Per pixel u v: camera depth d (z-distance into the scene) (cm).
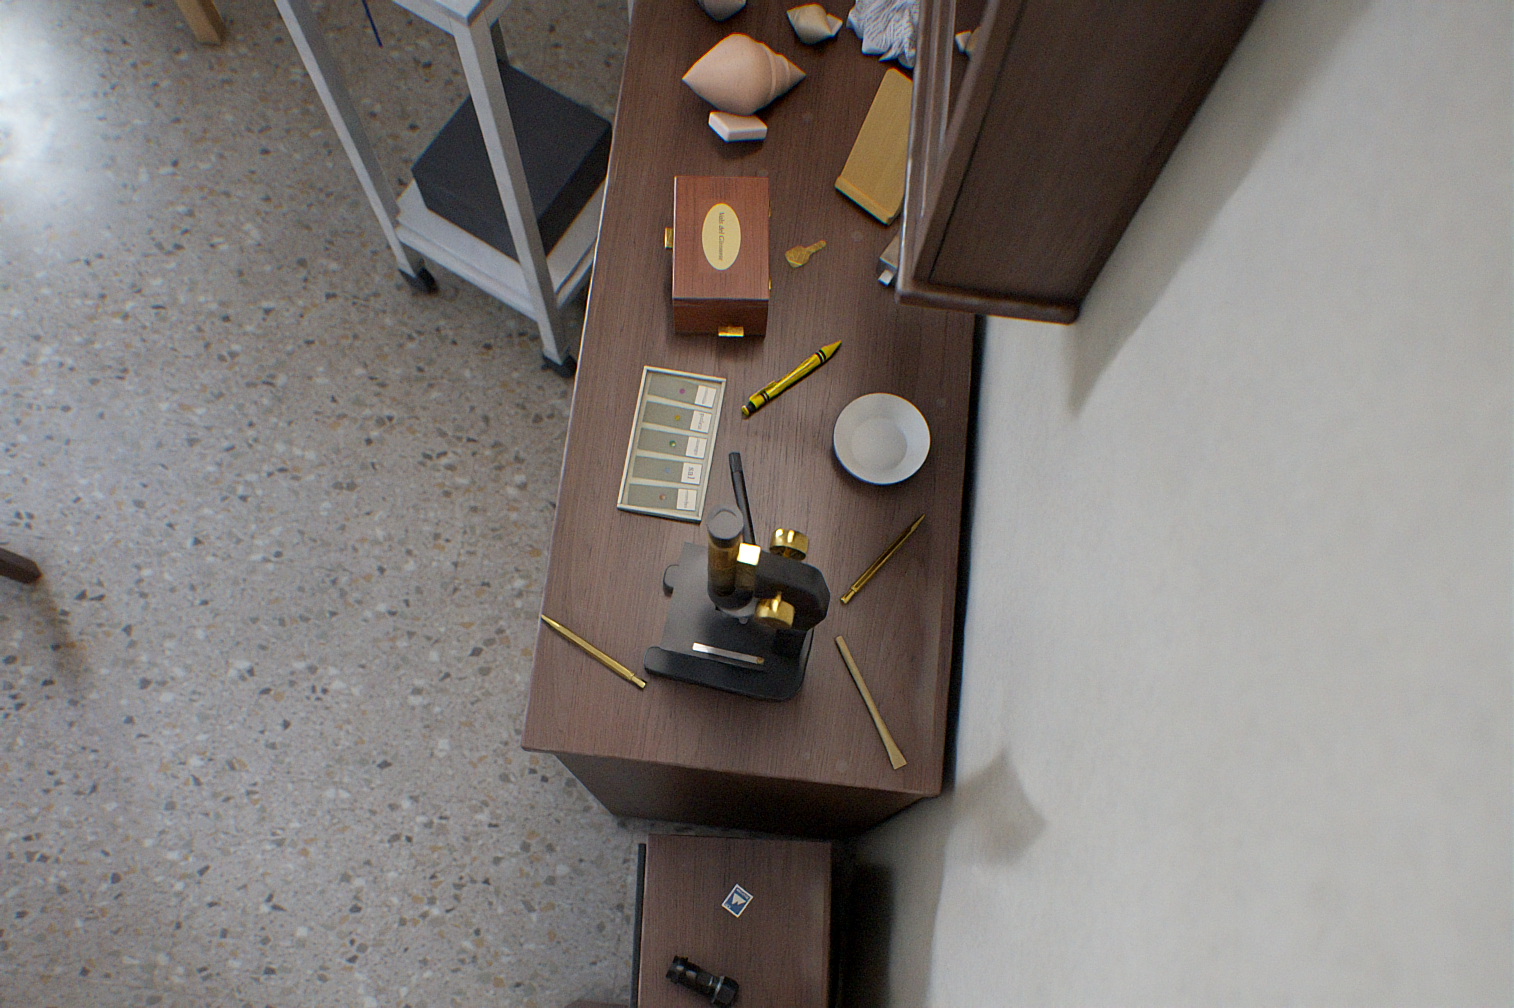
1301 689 43.1
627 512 111.4
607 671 108.3
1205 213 58.2
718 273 108.8
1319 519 43.1
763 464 112.6
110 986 178.8
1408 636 36.4
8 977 178.7
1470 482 34.0
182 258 203.2
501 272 179.8
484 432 197.9
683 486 111.7
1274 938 43.1
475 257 180.2
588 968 180.9
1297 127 48.4
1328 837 40.0
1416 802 35.0
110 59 210.9
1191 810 52.2
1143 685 60.2
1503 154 33.8
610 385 113.9
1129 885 59.0
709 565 86.0
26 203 204.8
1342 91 44.6
